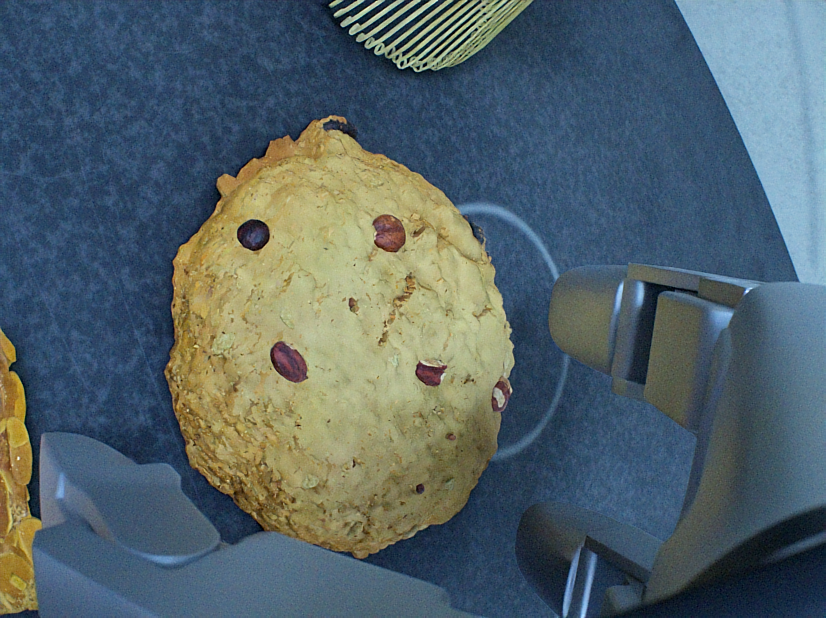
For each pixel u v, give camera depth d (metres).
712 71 0.324
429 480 0.160
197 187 0.152
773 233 0.340
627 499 0.242
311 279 0.145
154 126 0.147
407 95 0.192
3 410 0.119
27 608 0.118
